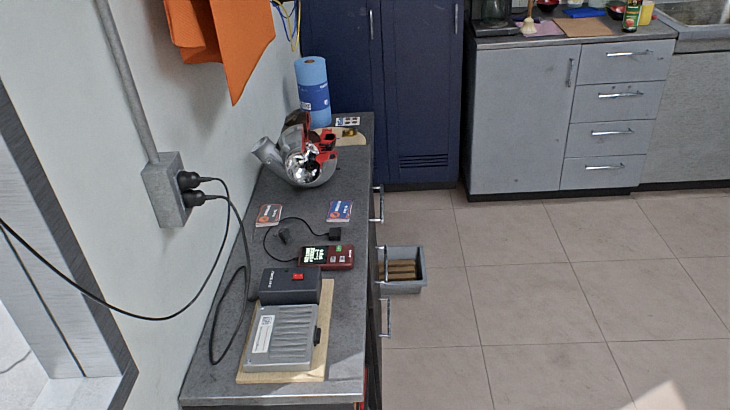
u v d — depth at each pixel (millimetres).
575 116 2629
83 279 738
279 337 1059
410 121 2824
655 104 2585
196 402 1011
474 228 2800
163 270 991
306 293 1145
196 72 1207
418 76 2684
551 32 2497
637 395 1916
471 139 2737
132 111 887
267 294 1149
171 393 1001
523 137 2697
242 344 1107
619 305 2281
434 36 2569
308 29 2563
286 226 1446
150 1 988
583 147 2724
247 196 1577
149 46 975
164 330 984
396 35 2571
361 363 1045
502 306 2324
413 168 2986
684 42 2451
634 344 2105
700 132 2683
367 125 2210
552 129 2669
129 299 862
